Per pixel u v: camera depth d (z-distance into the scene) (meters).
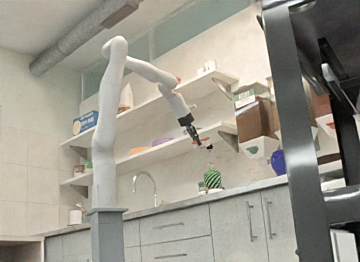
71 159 3.839
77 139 3.603
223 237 1.919
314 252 0.647
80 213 3.526
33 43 3.618
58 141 3.790
